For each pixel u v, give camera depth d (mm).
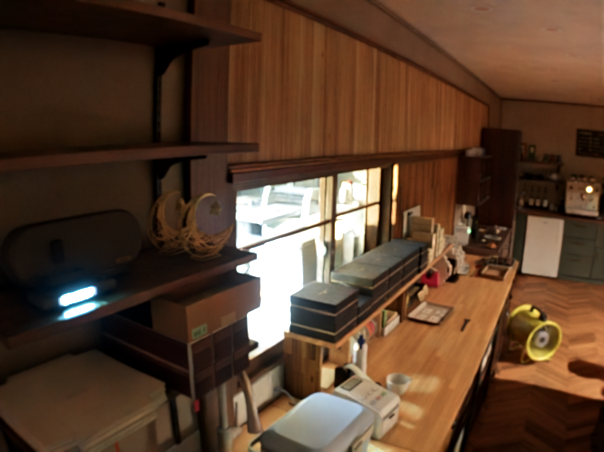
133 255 887
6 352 769
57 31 761
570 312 4713
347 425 1147
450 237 3203
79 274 745
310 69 1638
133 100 1001
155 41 952
